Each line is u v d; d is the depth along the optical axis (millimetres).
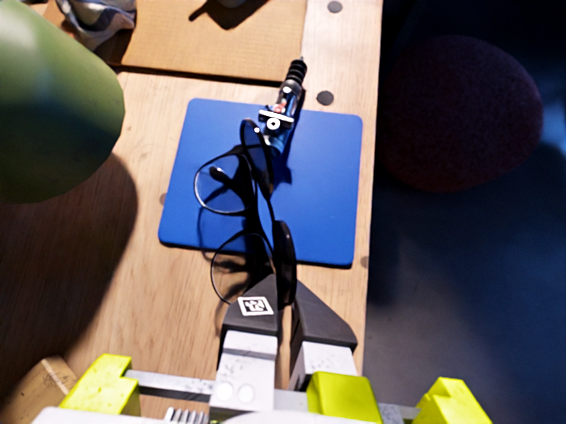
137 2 256
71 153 155
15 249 207
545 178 1151
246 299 121
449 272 1067
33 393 171
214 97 236
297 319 122
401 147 966
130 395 86
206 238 205
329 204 209
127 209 214
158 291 199
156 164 222
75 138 152
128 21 239
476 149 920
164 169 221
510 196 1135
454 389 96
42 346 191
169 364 188
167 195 213
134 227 210
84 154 161
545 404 958
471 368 988
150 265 203
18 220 213
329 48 246
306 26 252
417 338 1013
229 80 240
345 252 201
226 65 238
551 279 1056
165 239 205
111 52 243
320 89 237
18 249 207
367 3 258
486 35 1324
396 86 991
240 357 95
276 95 236
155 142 227
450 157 927
